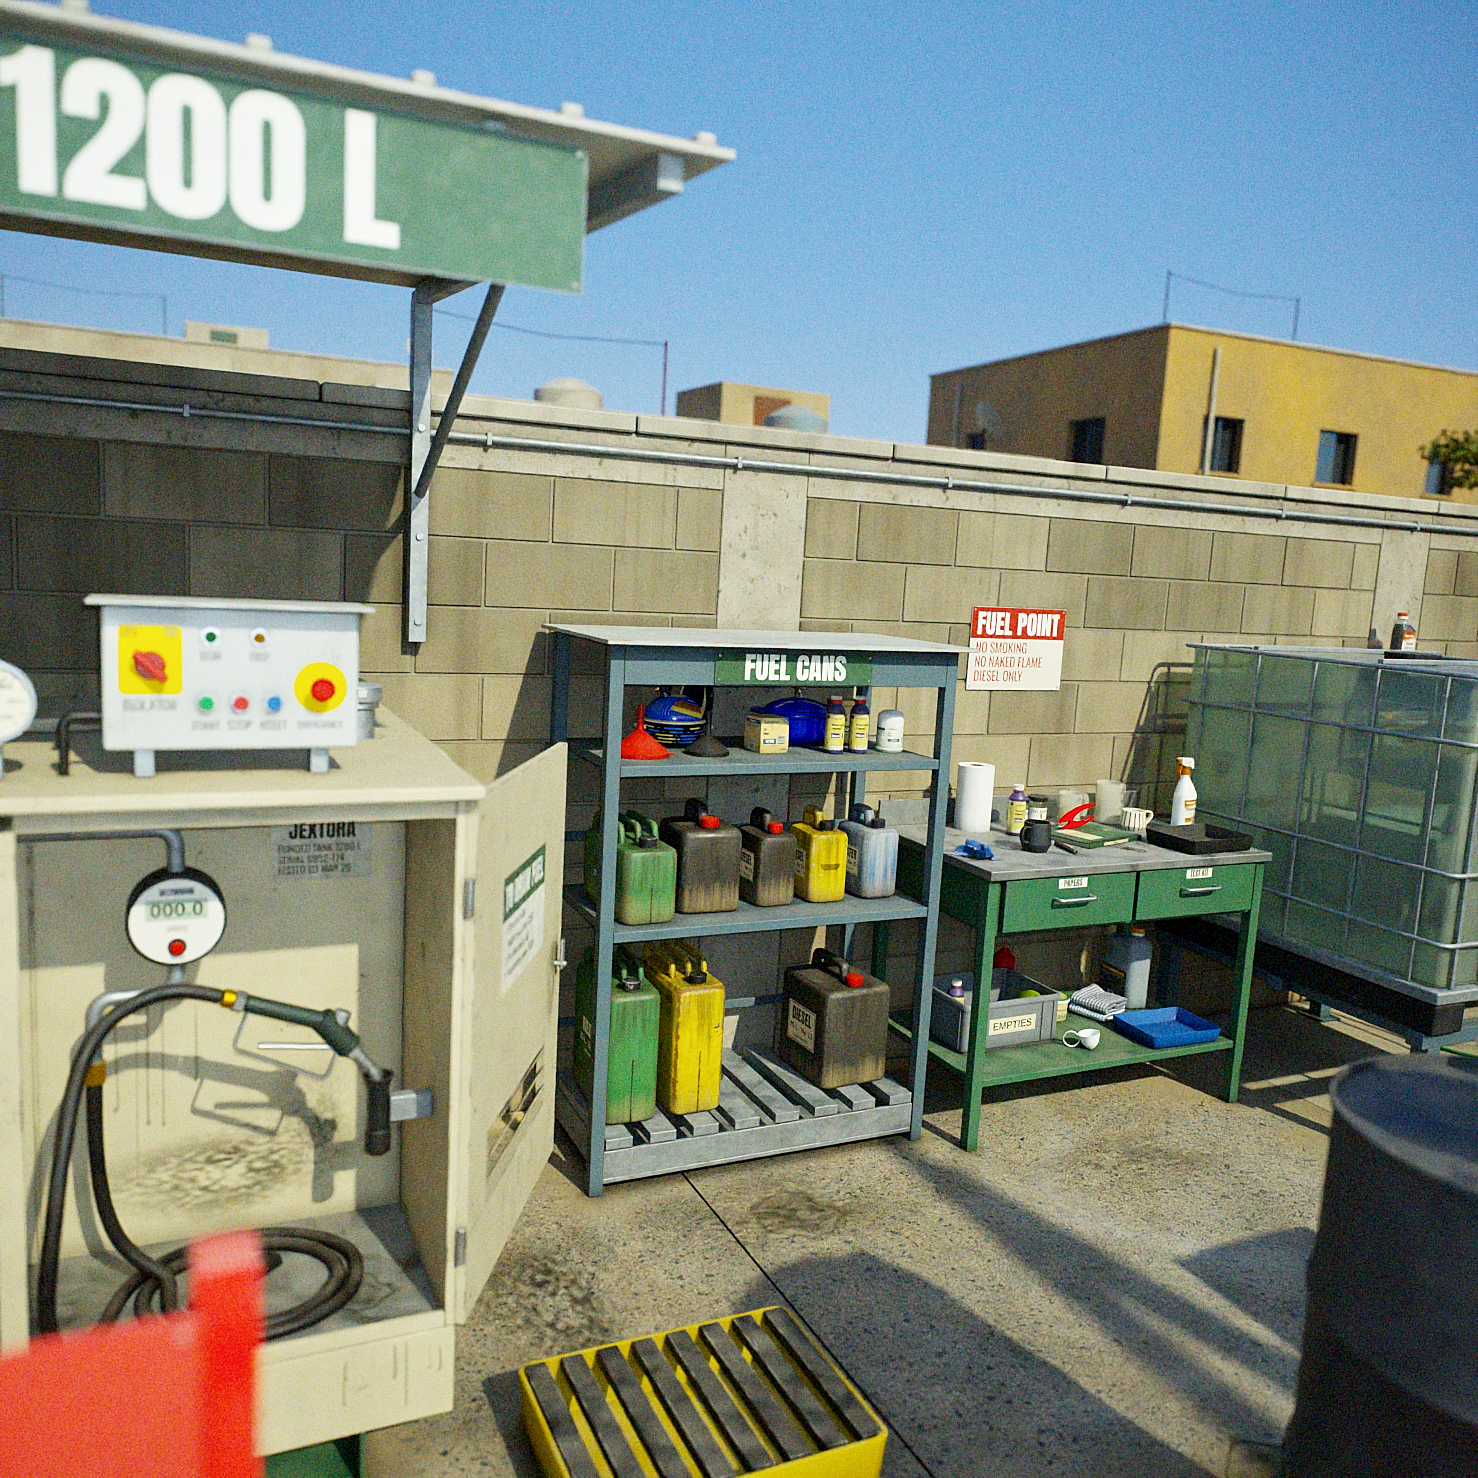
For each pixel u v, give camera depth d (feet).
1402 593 17.551
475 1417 8.407
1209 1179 12.374
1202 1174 12.471
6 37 4.697
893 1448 8.332
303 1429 7.387
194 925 7.496
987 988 12.473
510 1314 9.562
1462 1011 12.645
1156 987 16.663
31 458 10.284
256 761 7.489
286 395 10.972
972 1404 8.818
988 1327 9.733
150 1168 8.306
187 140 4.999
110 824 6.457
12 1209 6.532
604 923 11.018
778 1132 12.154
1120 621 15.461
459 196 5.472
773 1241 10.799
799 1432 8.378
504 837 7.870
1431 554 17.695
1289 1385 9.225
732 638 11.541
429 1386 7.691
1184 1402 8.966
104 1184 7.630
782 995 13.869
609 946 11.072
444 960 7.579
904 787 14.454
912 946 14.839
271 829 8.310
